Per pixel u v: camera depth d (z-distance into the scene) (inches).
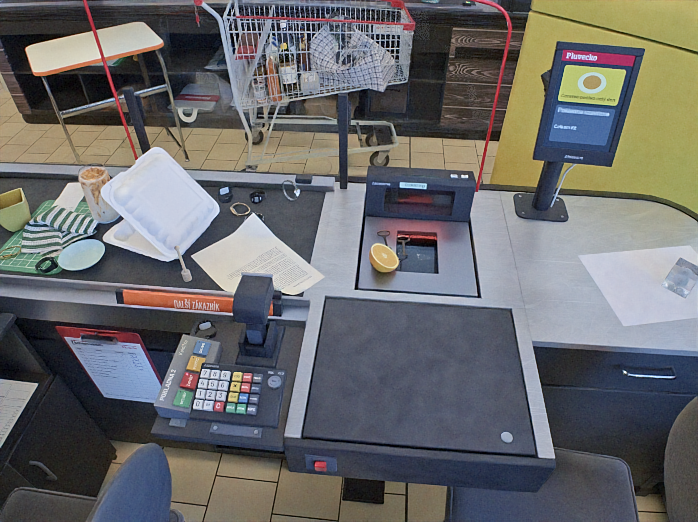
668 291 45.19
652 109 59.90
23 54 130.80
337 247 49.95
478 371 39.03
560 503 39.63
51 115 135.81
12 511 39.09
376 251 46.60
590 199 55.85
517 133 74.54
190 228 47.62
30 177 60.11
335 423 35.82
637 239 50.70
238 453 66.36
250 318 36.78
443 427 35.52
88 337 47.42
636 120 61.90
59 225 50.55
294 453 35.42
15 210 50.12
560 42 40.04
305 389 37.95
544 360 43.37
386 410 36.57
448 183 49.95
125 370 51.08
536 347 41.80
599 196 56.13
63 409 52.76
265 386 34.56
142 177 45.67
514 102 72.18
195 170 60.34
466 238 50.89
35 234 50.14
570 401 47.40
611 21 57.83
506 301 44.48
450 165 119.68
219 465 65.69
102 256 49.26
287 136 130.36
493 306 44.05
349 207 54.81
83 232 50.64
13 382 49.82
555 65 40.98
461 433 35.15
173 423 36.10
